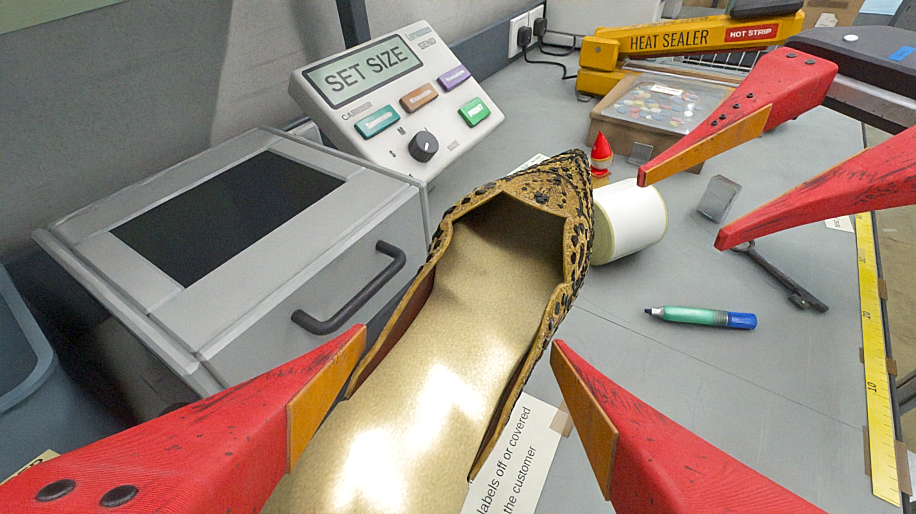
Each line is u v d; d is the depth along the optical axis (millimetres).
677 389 373
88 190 432
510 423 355
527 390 378
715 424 349
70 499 63
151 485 67
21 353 358
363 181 332
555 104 843
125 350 429
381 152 431
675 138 618
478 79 933
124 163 450
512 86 924
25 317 271
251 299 241
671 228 540
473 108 520
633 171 645
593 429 112
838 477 315
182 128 486
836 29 213
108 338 441
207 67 484
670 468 82
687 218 554
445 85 508
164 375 400
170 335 226
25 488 65
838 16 1138
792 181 609
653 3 927
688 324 426
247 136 400
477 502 311
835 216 170
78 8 375
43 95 377
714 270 481
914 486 923
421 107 483
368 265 303
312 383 113
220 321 229
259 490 88
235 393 101
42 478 67
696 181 618
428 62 516
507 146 720
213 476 72
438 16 795
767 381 376
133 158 455
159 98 455
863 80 199
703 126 202
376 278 274
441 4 790
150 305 240
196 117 494
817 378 376
